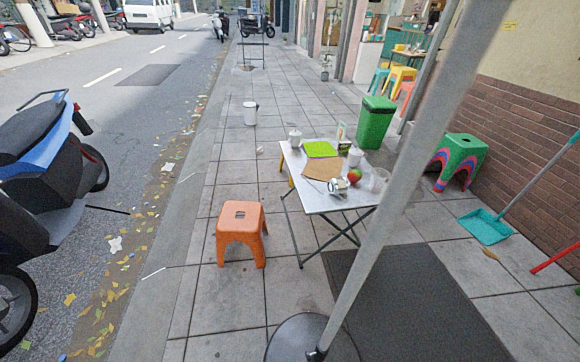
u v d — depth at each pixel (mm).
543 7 1492
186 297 1251
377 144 2575
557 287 1370
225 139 2709
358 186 1209
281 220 1718
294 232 1631
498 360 1068
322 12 6349
